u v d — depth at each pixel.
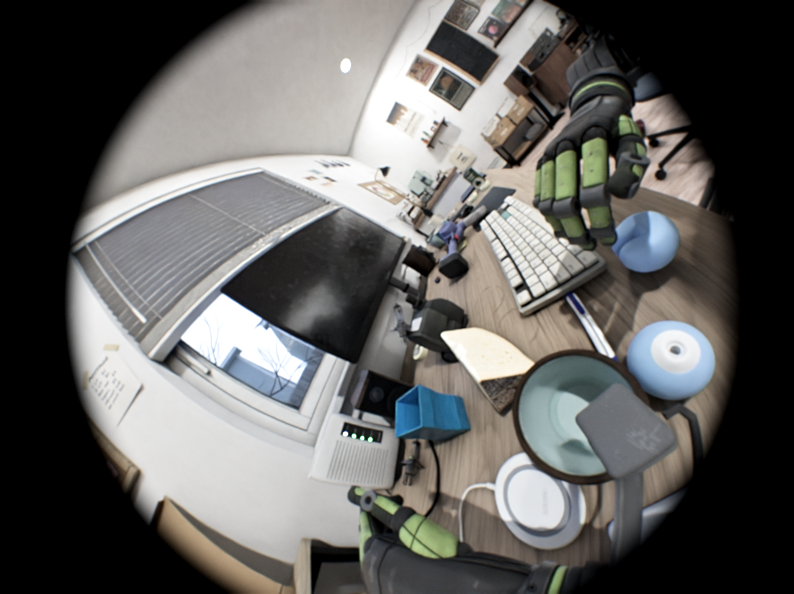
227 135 0.456
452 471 0.156
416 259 0.698
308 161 1.186
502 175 0.448
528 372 0.096
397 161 2.091
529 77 0.624
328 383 0.455
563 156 0.057
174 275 0.249
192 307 0.255
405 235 1.135
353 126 1.632
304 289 0.278
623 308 0.078
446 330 0.289
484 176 0.617
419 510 0.142
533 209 0.230
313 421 0.364
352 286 0.347
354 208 1.002
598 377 0.074
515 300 0.226
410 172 2.207
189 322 0.249
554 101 0.748
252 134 0.619
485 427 0.163
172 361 0.193
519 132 1.318
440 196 1.014
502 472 0.103
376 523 0.057
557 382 0.105
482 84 0.963
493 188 0.474
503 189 0.399
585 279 0.119
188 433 0.120
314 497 0.192
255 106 0.463
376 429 0.282
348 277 0.355
